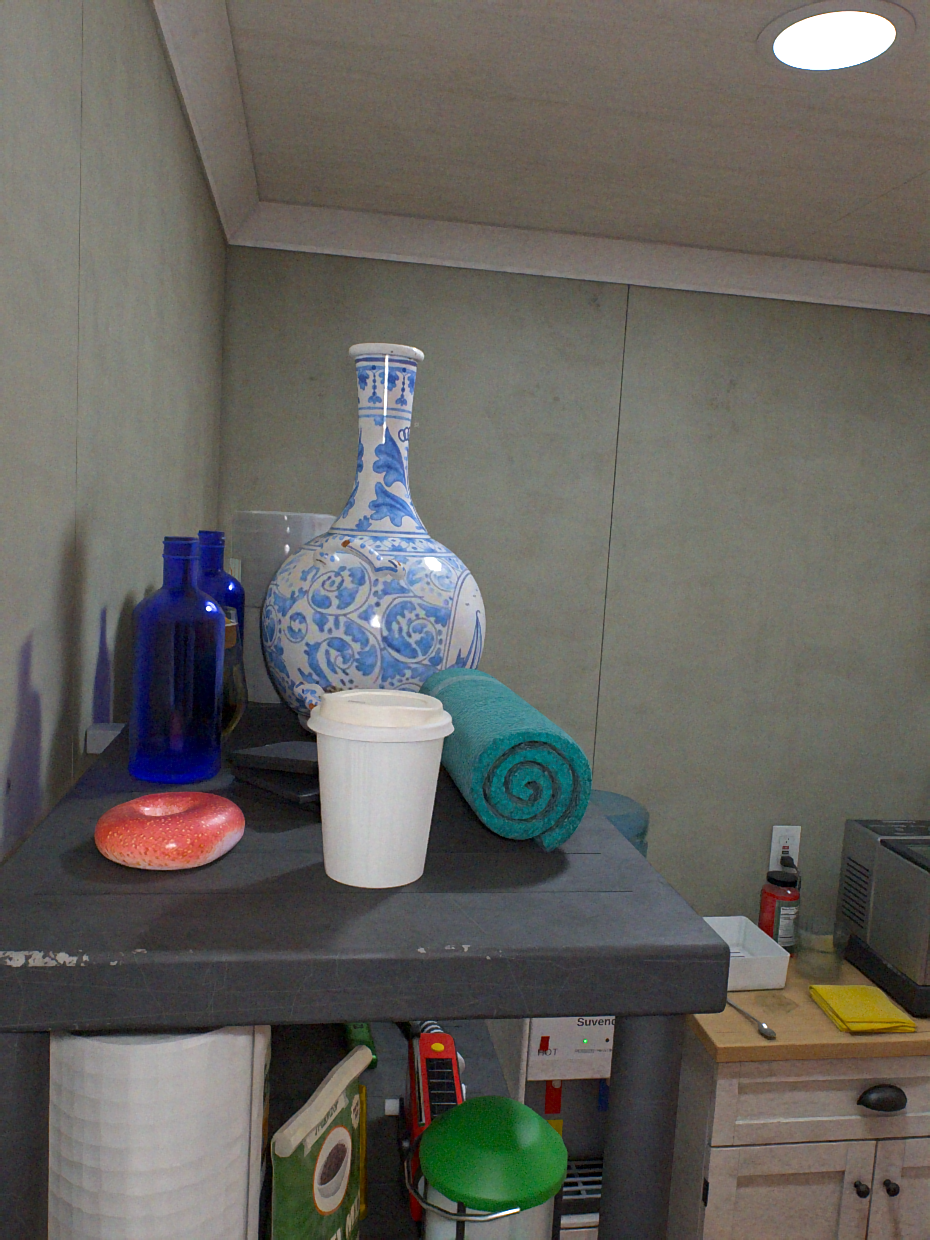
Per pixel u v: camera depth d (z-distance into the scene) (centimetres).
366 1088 92.8
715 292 205.6
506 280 199.2
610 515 208.4
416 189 173.7
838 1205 184.0
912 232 181.7
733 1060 174.6
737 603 215.3
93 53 77.6
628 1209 50.6
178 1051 51.2
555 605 208.9
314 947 45.3
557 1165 60.9
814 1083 180.1
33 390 64.9
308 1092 93.4
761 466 212.4
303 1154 64.4
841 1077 179.9
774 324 209.1
